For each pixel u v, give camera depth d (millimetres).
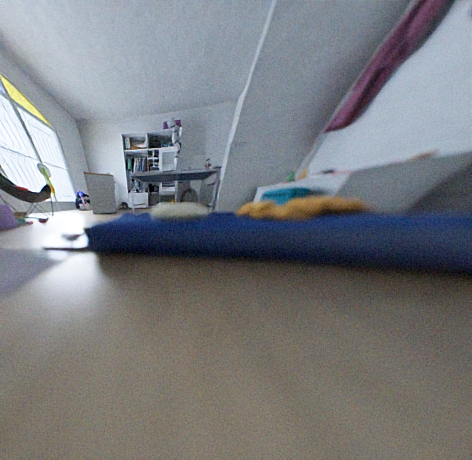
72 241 841
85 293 420
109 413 200
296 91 1465
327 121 1519
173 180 3321
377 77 1302
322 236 500
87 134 3898
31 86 2798
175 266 575
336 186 1043
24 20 2162
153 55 2314
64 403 213
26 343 292
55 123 3184
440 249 475
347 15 1340
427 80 1157
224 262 604
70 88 2910
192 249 571
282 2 1337
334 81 1436
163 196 4315
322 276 510
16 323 338
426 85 1153
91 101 3158
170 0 1891
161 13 1964
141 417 196
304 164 1625
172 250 590
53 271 556
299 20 1353
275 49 1399
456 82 1085
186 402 206
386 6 1328
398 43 1244
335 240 495
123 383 223
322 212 657
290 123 1540
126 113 3469
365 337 319
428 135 1096
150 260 635
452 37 1145
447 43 1150
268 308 361
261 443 188
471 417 248
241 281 468
